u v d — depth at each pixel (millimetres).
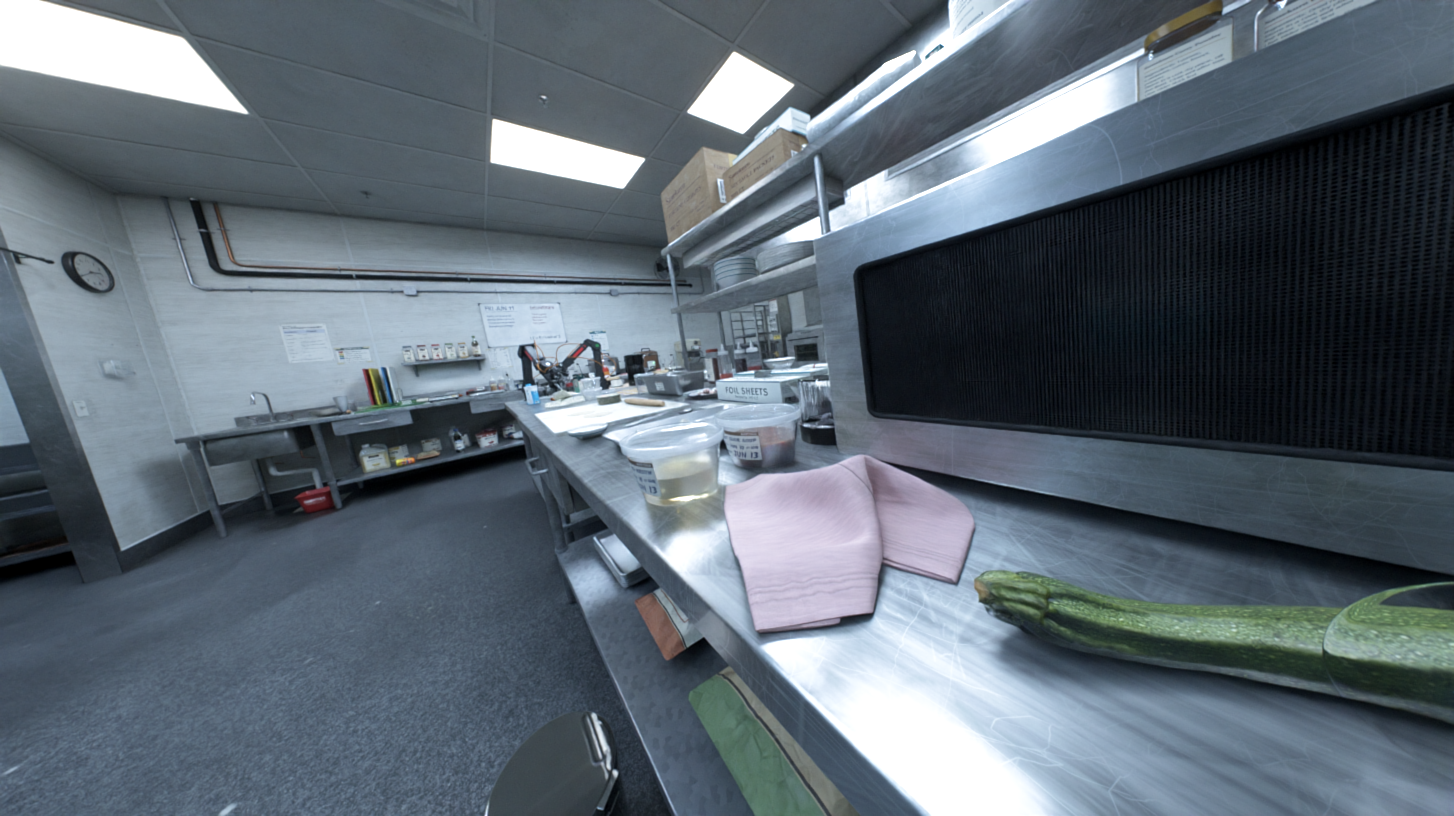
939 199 272
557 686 995
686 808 526
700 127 2670
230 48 1675
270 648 1291
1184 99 177
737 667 191
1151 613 141
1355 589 166
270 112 2067
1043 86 769
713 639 210
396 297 3562
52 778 903
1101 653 142
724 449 530
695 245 1589
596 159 2914
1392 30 137
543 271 4388
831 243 355
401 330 3585
